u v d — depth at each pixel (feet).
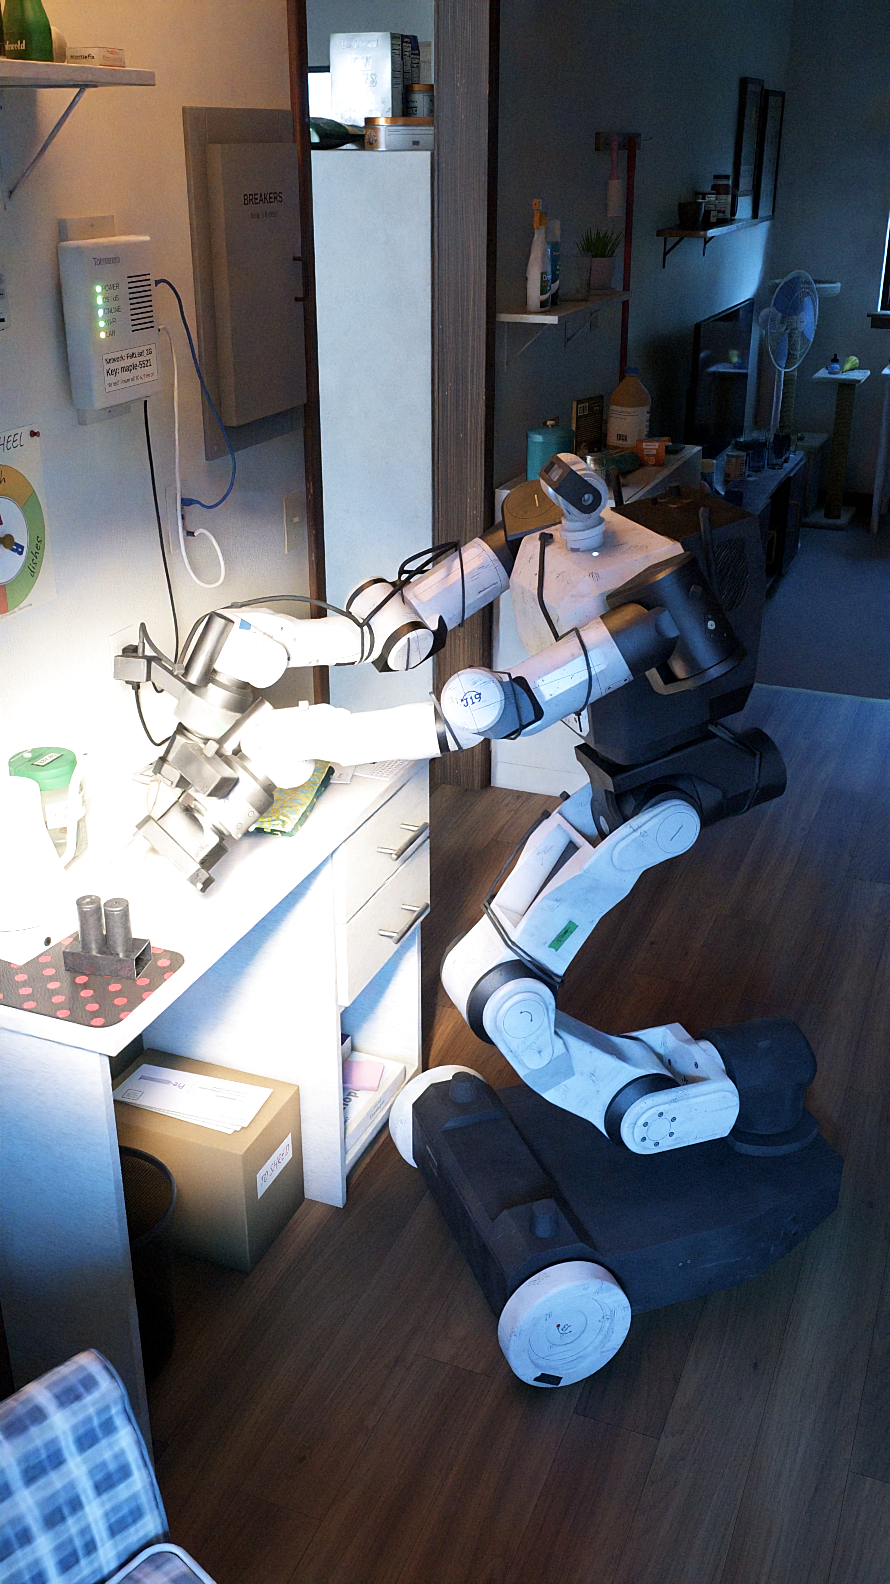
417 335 12.427
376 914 7.964
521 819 13.140
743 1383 7.190
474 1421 6.975
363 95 13.165
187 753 5.646
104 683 7.734
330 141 12.564
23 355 6.714
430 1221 8.263
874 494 22.438
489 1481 6.664
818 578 20.345
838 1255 8.014
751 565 6.411
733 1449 6.828
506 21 11.471
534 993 6.944
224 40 7.844
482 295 11.909
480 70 11.240
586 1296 6.958
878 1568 6.260
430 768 14.201
